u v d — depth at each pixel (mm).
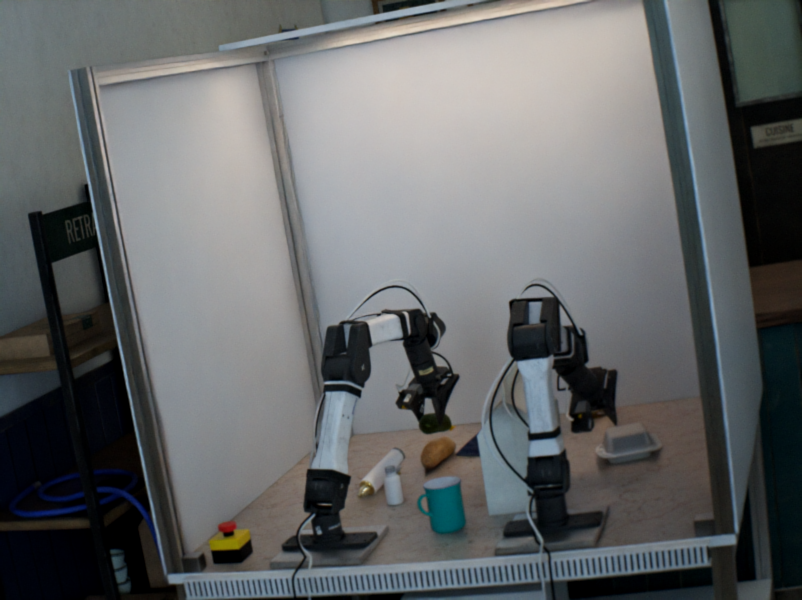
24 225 3900
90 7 4436
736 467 2667
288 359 3866
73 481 3735
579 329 3081
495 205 3794
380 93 3881
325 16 6438
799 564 3692
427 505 3014
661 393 3673
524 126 3744
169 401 3206
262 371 3698
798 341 3648
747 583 3555
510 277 3798
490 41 3755
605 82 3652
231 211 3671
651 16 2569
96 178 3027
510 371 3058
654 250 3646
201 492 3278
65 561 3798
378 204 3915
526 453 3030
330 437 3058
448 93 3811
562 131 3707
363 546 2963
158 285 3245
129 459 3880
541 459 2849
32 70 4061
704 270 2577
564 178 3718
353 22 3607
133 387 3043
